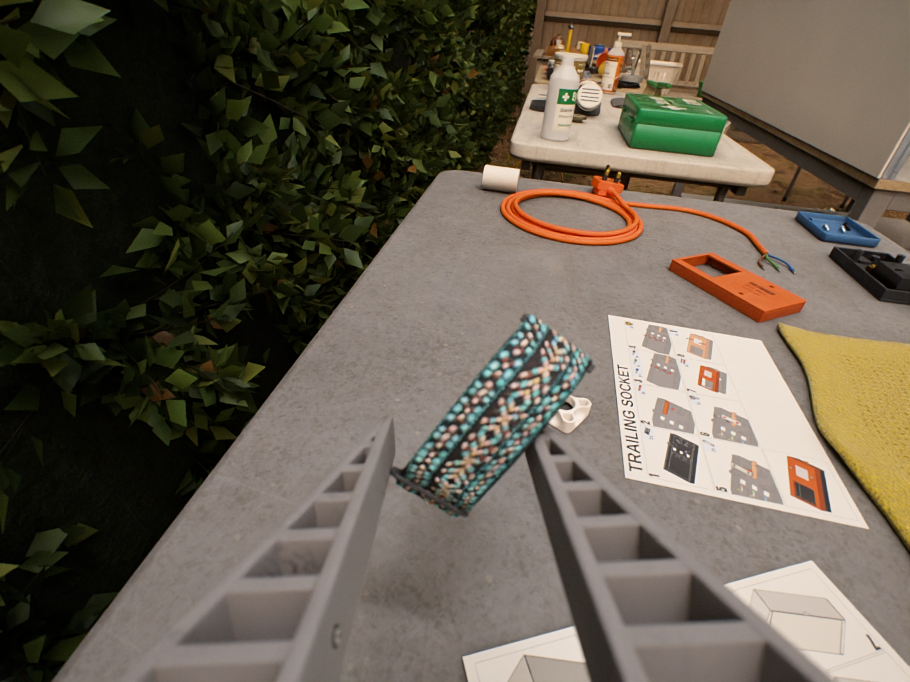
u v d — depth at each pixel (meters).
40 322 0.457
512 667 0.214
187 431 0.628
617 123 1.406
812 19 1.434
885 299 0.548
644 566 0.083
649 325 0.469
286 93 0.760
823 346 0.450
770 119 1.597
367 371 0.381
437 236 0.616
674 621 0.084
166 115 0.571
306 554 0.097
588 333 0.450
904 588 0.260
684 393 0.385
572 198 0.786
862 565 0.270
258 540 0.257
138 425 0.605
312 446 0.313
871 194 1.092
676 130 1.096
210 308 0.713
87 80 0.466
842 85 1.238
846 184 1.184
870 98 1.124
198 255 0.552
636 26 5.315
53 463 0.495
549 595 0.244
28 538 0.480
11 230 0.418
